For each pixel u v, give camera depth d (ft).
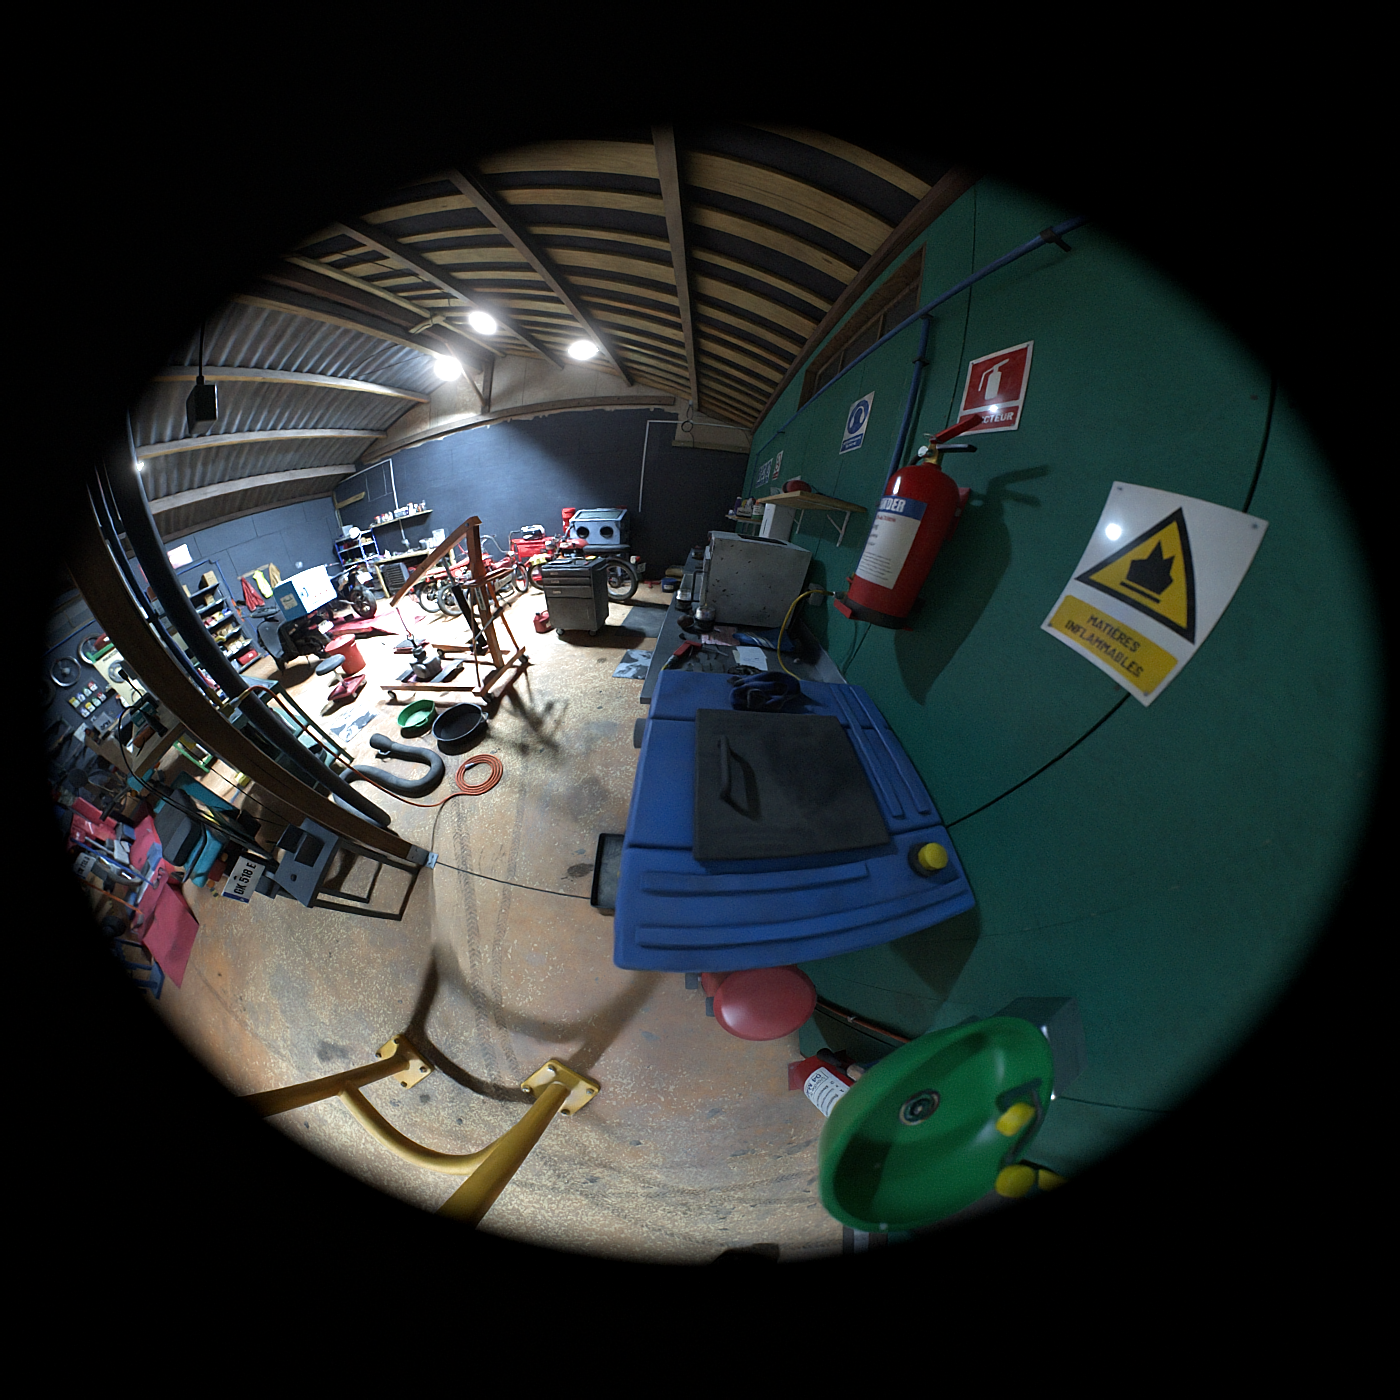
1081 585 0.590
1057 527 0.619
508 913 2.443
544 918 2.545
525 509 11.166
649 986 2.026
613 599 11.908
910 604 1.576
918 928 0.721
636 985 2.011
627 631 9.366
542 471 9.736
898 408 1.320
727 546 3.253
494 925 2.224
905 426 1.284
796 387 3.568
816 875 0.941
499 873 2.897
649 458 10.029
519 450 8.542
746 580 3.617
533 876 3.021
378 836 1.897
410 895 2.043
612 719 5.948
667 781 1.291
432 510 9.700
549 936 2.345
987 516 1.008
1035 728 0.870
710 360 3.991
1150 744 0.322
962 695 1.363
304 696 4.038
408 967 1.124
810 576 3.790
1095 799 0.501
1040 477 0.581
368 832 1.759
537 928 2.393
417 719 4.804
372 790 3.109
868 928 0.748
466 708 5.239
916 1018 0.633
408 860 2.273
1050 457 0.466
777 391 4.556
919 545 1.260
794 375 3.490
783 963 0.651
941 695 1.536
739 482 11.202
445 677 6.196
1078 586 0.606
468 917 2.175
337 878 1.541
